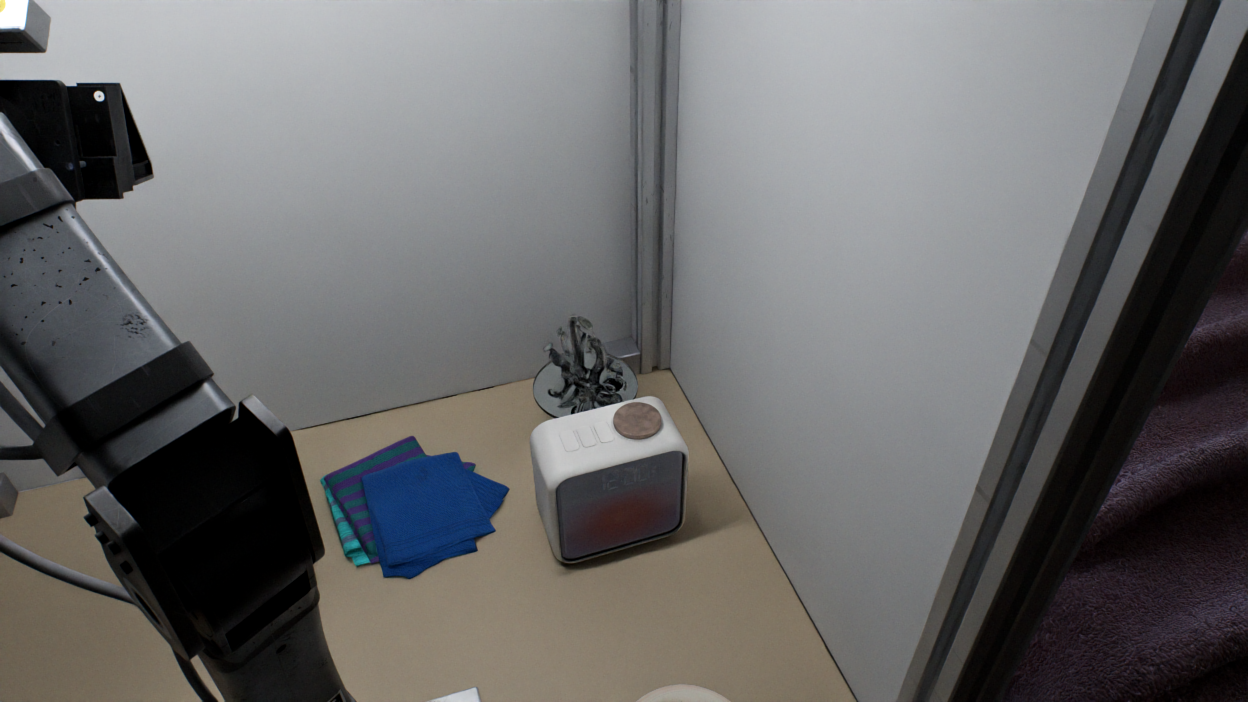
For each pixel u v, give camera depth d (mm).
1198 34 305
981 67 459
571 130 927
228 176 844
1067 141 413
